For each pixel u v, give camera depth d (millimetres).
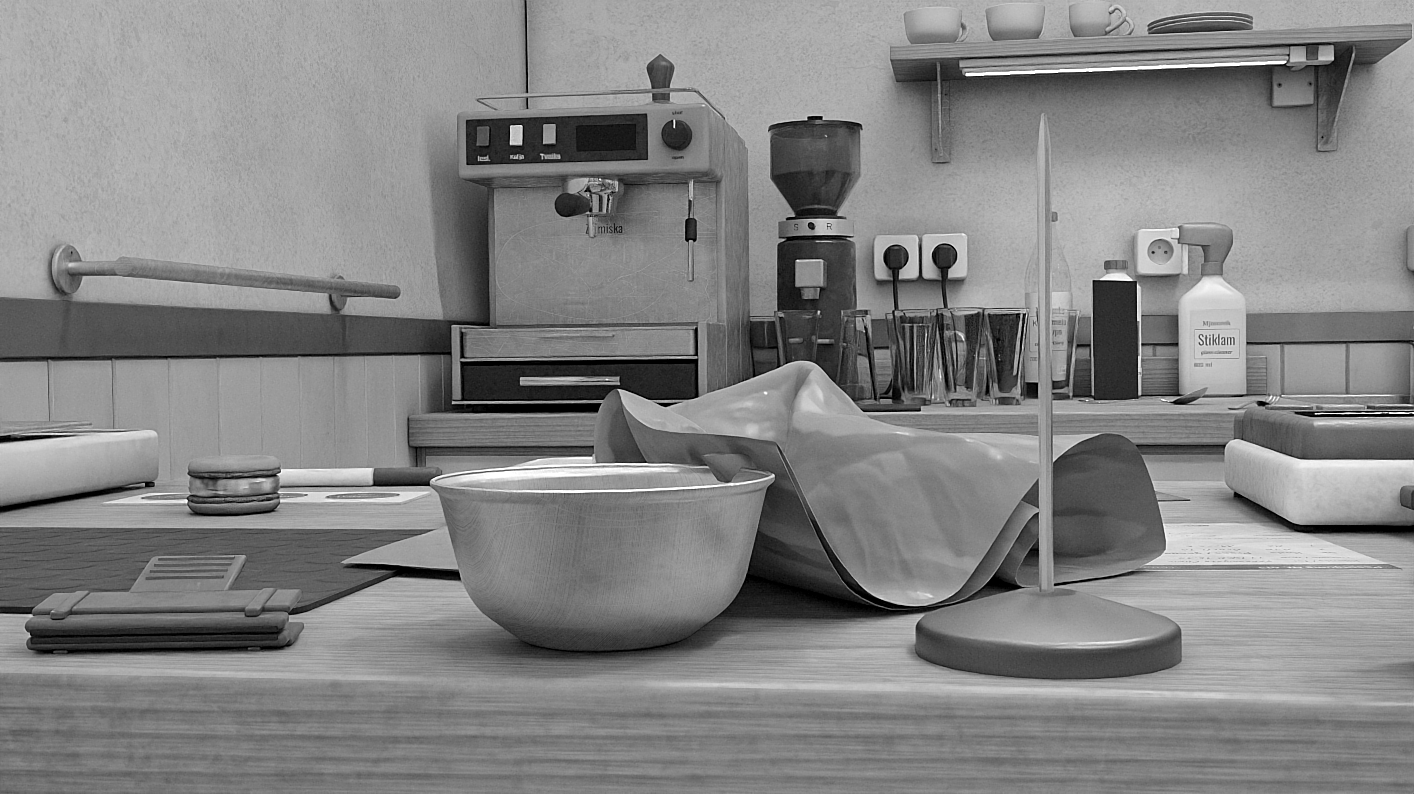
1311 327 2453
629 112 2097
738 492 419
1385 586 527
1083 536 599
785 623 469
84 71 1321
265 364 1647
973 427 1948
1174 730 369
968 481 515
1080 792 373
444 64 2229
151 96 1428
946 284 2544
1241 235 2472
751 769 385
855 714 381
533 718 393
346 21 1878
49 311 1254
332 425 1818
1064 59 2317
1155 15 2481
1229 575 555
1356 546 630
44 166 1262
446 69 2238
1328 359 2455
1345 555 602
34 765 414
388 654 428
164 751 408
